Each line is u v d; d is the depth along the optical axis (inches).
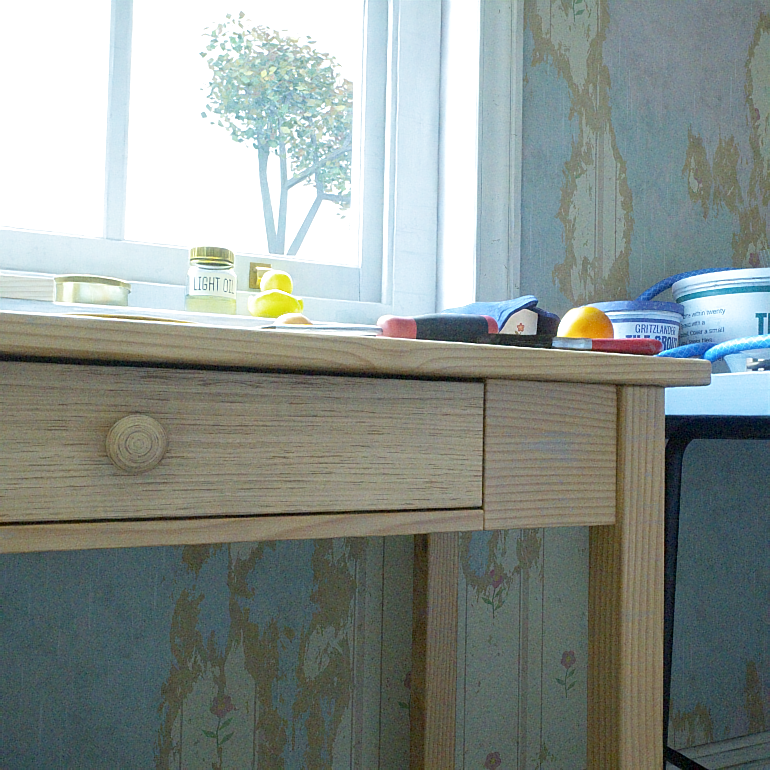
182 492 18.14
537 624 42.78
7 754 31.72
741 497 49.59
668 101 47.93
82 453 17.25
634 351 23.15
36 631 32.30
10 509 16.62
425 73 45.34
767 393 27.87
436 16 45.76
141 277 39.24
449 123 44.46
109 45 39.11
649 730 23.41
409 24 44.99
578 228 44.73
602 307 37.95
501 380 21.93
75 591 32.97
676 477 39.04
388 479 20.37
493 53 42.13
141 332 16.78
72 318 16.23
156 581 34.37
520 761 42.06
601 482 23.31
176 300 39.06
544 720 42.79
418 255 44.81
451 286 43.47
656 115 47.48
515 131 42.03
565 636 43.54
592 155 45.31
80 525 17.20
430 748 35.60
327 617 37.67
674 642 46.89
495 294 41.62
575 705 43.70
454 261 43.23
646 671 23.42
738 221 50.18
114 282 33.88
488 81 41.95
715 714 48.13
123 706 33.65
